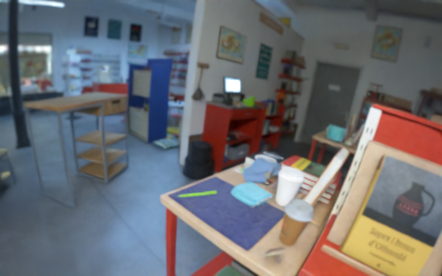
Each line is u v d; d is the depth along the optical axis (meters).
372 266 0.376
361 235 0.402
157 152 3.332
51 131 3.623
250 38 2.975
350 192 0.454
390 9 2.914
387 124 0.452
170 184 2.471
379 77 3.542
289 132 4.900
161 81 3.377
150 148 3.453
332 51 4.056
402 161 0.364
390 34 3.136
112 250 1.421
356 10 3.432
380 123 0.464
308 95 4.696
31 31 4.568
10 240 1.215
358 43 3.633
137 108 3.727
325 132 2.227
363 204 0.413
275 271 0.443
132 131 4.063
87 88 6.355
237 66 3.002
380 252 0.371
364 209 0.405
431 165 0.344
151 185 2.386
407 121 0.415
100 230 1.584
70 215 1.661
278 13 4.613
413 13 2.671
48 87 5.145
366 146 0.482
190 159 2.669
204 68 2.528
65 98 1.790
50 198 1.807
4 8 3.692
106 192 2.102
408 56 3.035
